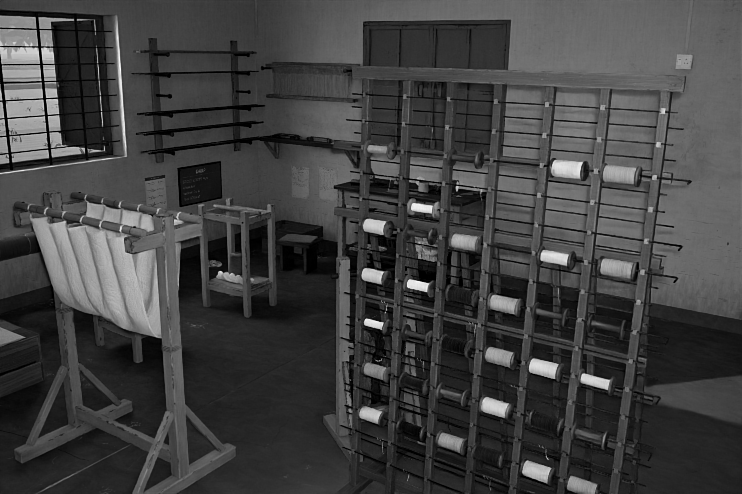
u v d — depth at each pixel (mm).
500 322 2592
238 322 4769
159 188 5840
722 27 4366
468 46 5344
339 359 3184
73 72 5643
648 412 3633
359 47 5879
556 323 2453
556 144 5119
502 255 5547
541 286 5418
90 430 3368
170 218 2648
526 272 5463
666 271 4871
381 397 3355
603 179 2119
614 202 4972
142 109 5575
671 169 4713
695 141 4593
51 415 3510
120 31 5293
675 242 4797
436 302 2550
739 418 3579
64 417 3494
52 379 3896
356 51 5904
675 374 4075
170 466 3099
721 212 4595
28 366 3789
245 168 6655
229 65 6274
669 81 1969
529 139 5225
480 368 2496
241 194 6666
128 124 5488
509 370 4102
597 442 2329
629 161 4856
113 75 5412
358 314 2759
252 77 6538
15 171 4792
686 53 4503
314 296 5301
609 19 4732
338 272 3088
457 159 2388
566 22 4895
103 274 2728
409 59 5662
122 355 4221
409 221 2586
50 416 3501
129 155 5542
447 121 2398
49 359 4147
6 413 3520
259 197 6872
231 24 6215
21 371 3759
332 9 5949
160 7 5559
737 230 4563
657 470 3119
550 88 2182
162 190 5869
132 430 3080
